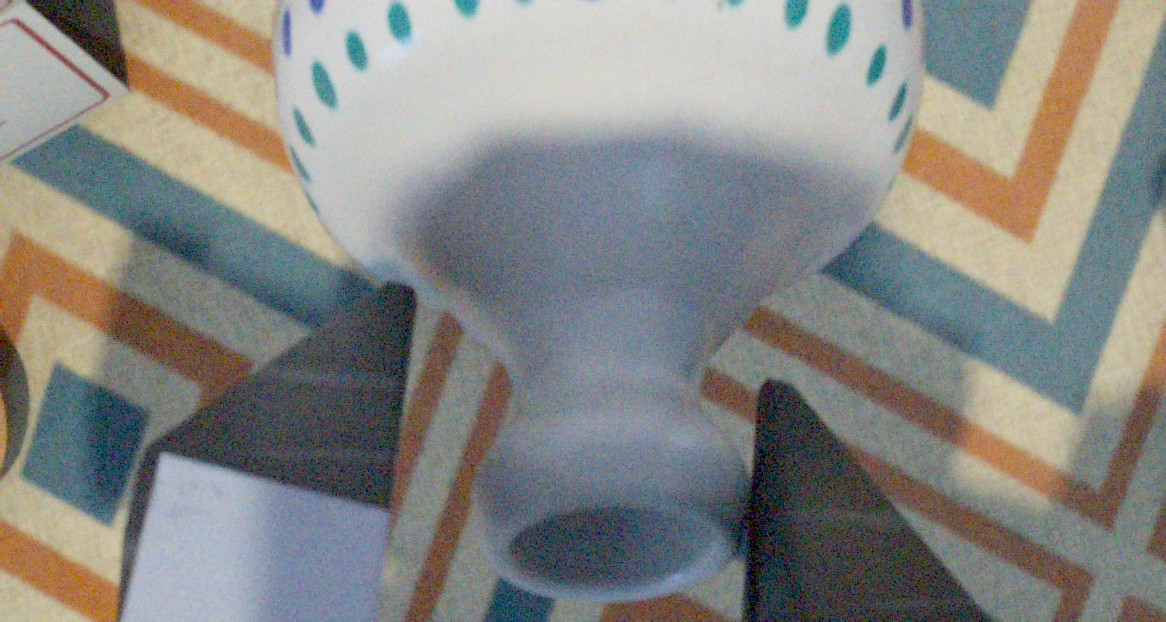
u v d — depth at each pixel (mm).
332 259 352
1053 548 357
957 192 351
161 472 205
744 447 355
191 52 348
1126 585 358
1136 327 354
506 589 358
